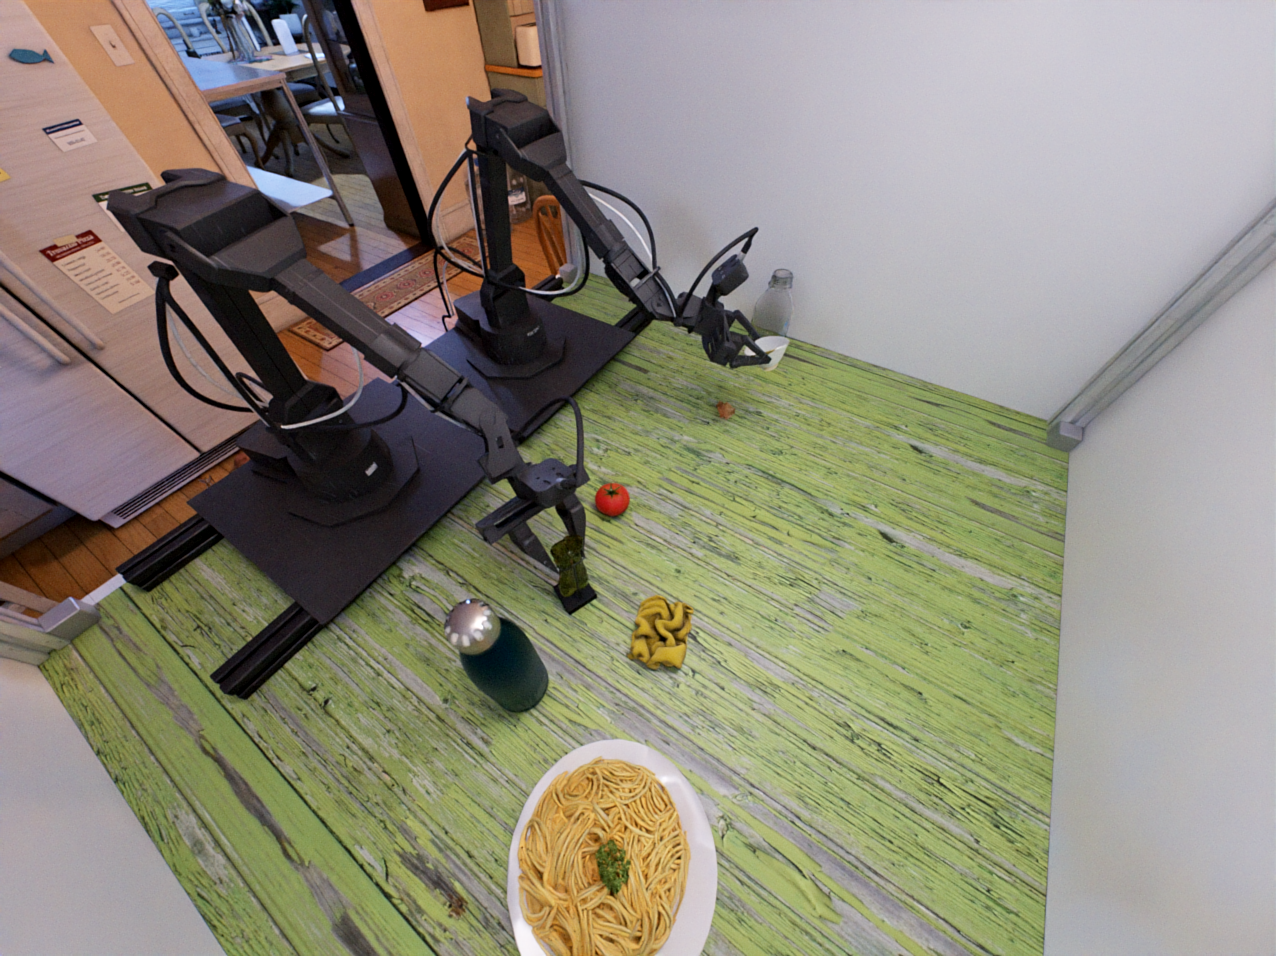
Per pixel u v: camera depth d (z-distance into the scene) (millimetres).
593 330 1014
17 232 1250
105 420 1557
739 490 784
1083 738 504
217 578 692
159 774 533
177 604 666
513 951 437
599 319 1123
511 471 531
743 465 819
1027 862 473
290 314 2609
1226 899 324
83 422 1513
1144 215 634
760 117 804
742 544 717
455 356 961
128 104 1818
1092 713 508
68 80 1219
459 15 2736
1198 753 386
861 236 843
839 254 884
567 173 632
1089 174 636
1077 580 639
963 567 686
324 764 537
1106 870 412
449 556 710
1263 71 512
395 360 465
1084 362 785
